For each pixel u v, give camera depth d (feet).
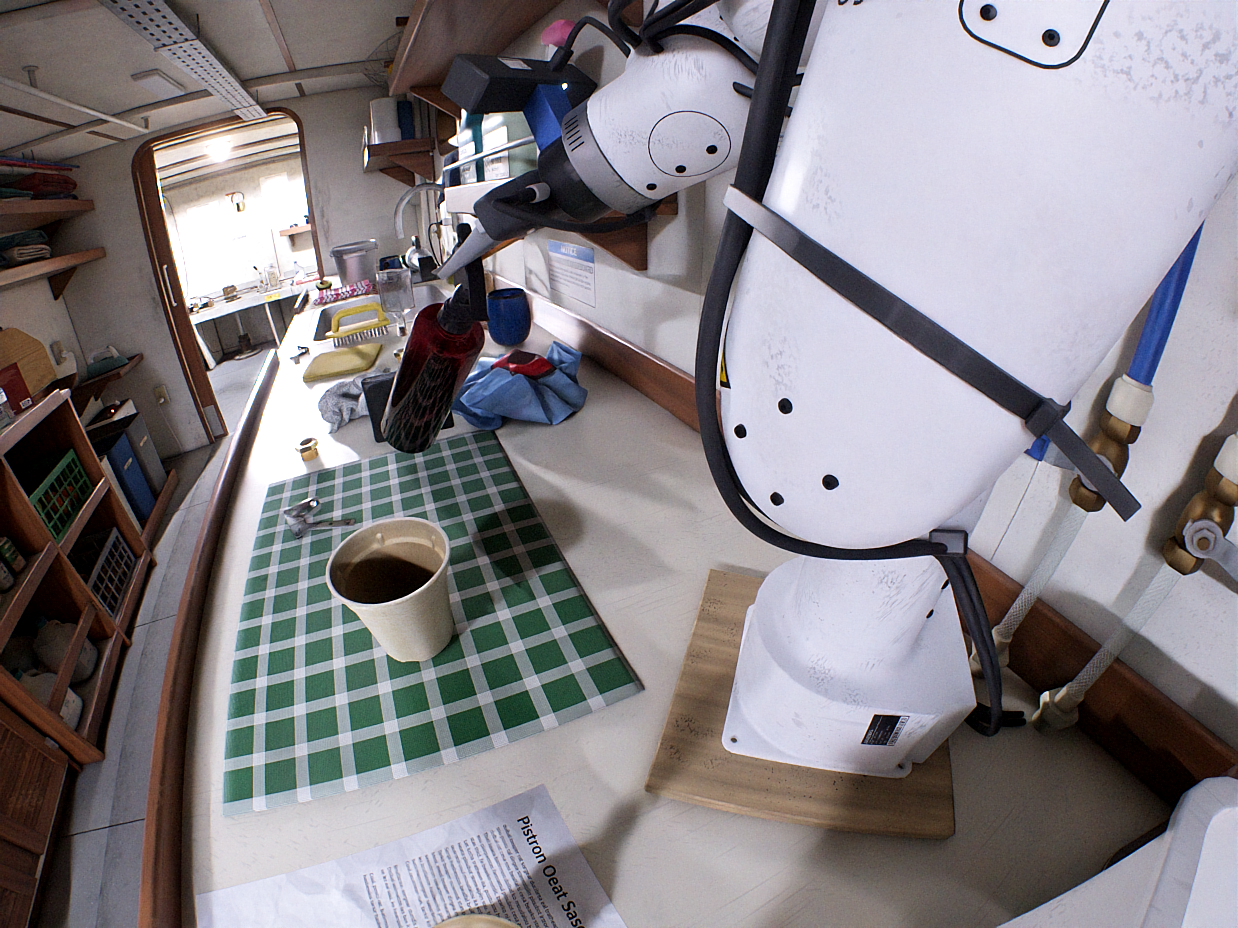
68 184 4.225
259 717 0.916
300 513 1.622
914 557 0.619
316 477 1.823
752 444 0.379
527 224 0.875
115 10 1.592
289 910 0.568
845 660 0.769
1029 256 0.171
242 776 0.777
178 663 0.939
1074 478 0.753
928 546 0.558
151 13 1.833
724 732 0.918
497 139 2.229
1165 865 0.170
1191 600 0.580
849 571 0.698
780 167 0.280
